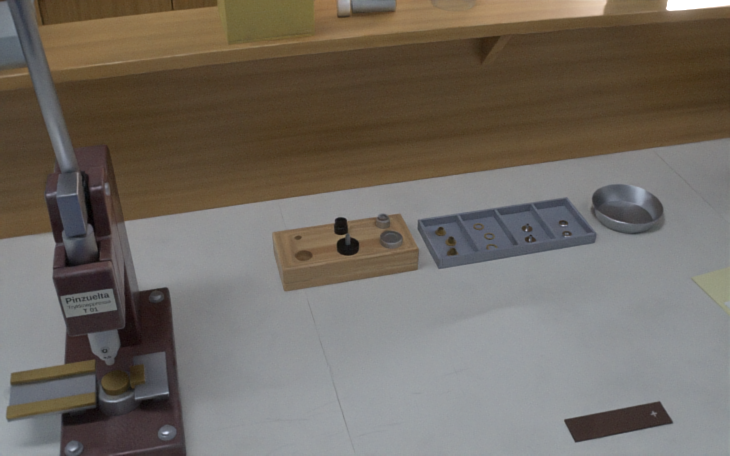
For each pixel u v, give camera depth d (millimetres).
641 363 878
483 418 816
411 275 1005
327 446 786
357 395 842
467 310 952
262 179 1117
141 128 1028
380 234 1017
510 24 1007
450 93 1118
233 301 963
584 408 826
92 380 789
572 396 839
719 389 845
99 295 693
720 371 867
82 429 770
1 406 821
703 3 1080
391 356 889
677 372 866
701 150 1266
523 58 1117
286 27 948
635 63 1169
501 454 778
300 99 1064
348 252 979
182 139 1052
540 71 1135
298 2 934
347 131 1110
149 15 1024
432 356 889
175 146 1055
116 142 1029
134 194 1078
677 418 812
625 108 1211
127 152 1041
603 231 1083
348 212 1117
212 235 1072
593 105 1192
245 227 1087
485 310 952
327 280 985
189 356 887
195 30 979
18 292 973
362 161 1143
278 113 1068
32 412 748
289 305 958
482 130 1166
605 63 1156
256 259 1030
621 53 1153
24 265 1017
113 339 750
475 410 825
